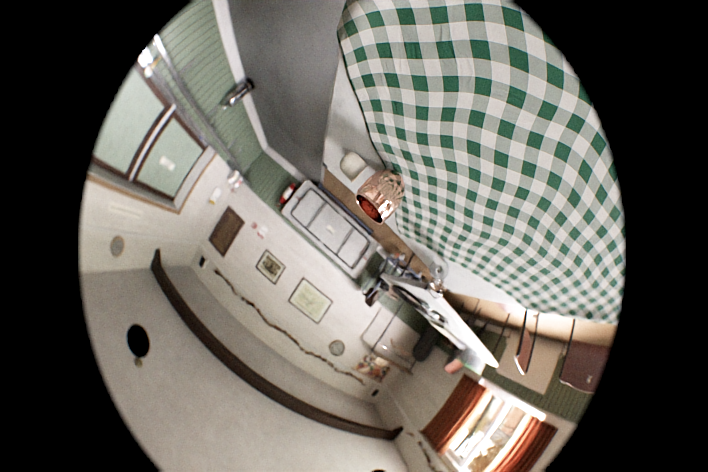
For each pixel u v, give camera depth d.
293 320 2.919
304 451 1.151
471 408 1.475
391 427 2.394
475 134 0.154
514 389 1.071
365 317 3.263
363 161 0.371
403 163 0.308
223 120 1.424
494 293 0.394
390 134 0.266
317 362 2.995
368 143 0.326
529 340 0.484
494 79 0.075
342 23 0.107
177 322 1.255
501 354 1.651
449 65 0.101
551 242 0.135
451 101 0.142
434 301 0.977
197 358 1.195
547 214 0.122
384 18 0.083
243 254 2.719
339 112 0.292
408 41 0.102
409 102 0.186
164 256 1.511
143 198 0.747
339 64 0.184
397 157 0.305
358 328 3.222
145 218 0.888
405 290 1.329
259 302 2.770
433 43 0.088
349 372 3.149
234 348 1.958
